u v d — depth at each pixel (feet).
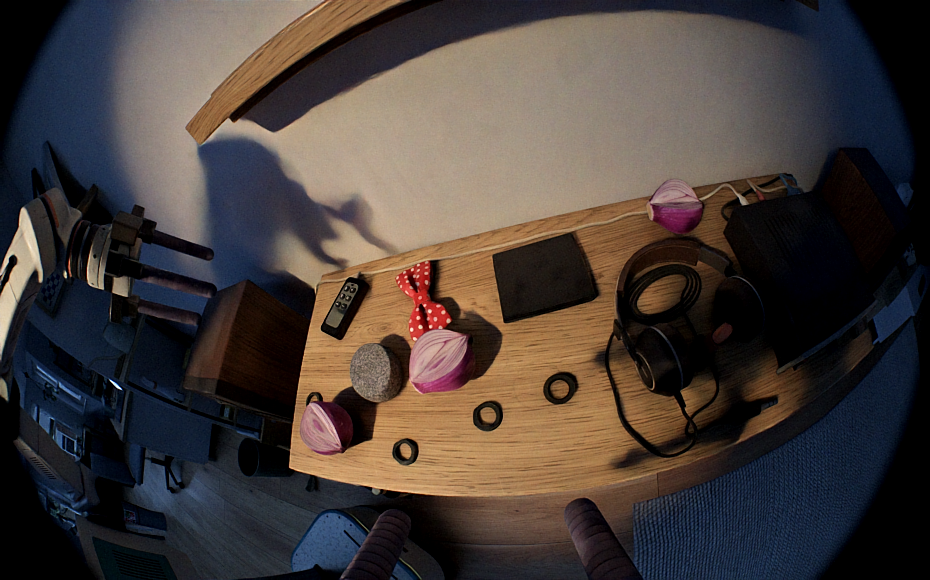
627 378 0.875
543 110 0.943
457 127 1.012
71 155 0.569
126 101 0.576
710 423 0.661
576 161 1.125
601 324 1.015
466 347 0.997
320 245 1.551
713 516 1.587
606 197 1.283
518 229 1.393
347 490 3.286
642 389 0.833
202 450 4.003
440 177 1.207
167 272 0.658
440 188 1.257
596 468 0.753
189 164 0.984
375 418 1.119
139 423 2.801
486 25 0.693
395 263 1.560
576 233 1.265
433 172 1.184
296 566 2.001
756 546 0.944
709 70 0.671
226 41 0.591
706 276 0.925
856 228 0.491
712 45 0.580
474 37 0.728
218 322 1.376
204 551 2.825
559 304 1.108
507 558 2.253
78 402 4.848
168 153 0.897
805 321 0.496
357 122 0.970
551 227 1.331
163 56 0.517
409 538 2.471
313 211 1.335
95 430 5.394
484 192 1.279
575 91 0.868
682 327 0.878
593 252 1.184
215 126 0.657
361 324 1.418
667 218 0.981
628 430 0.767
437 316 1.206
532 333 1.098
